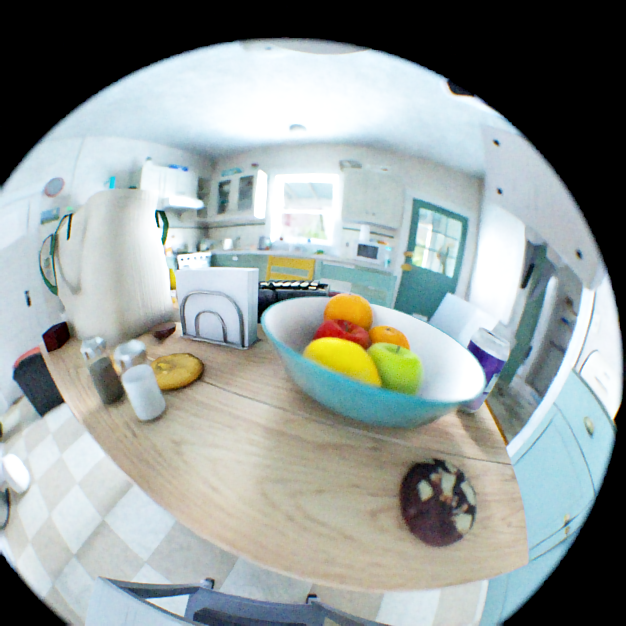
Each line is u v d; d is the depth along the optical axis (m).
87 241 0.191
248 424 0.197
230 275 0.274
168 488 0.128
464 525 0.083
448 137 0.538
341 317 0.260
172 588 0.194
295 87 0.461
